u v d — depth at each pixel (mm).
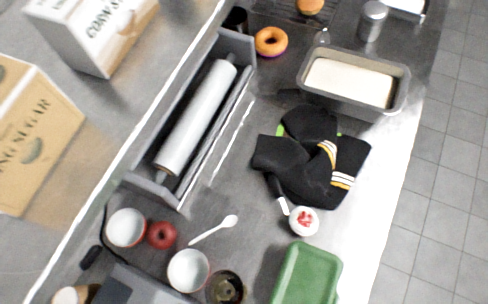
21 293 297
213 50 958
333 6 1085
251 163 863
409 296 1480
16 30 455
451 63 2017
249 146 886
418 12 1026
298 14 1082
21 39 446
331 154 803
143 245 793
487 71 1972
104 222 824
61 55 387
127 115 374
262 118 921
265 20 1083
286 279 669
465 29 2127
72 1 327
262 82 975
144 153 746
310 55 879
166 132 892
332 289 651
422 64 957
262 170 814
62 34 337
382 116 830
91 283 759
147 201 841
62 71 412
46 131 328
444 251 1551
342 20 1055
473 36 2097
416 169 1741
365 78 874
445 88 1942
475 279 1486
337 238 764
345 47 1006
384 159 839
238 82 912
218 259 765
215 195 833
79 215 327
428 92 1939
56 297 654
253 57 911
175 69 399
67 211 330
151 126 388
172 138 794
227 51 932
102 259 786
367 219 777
